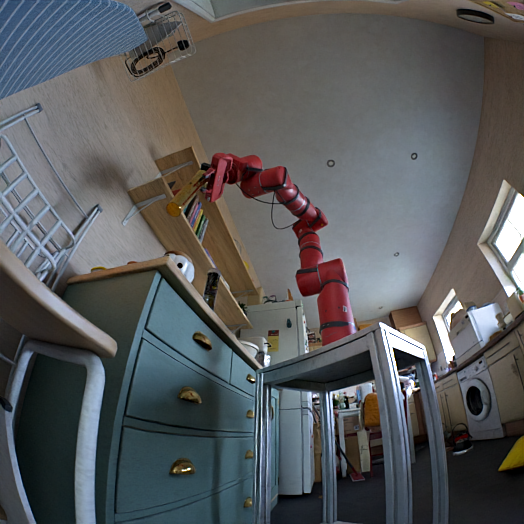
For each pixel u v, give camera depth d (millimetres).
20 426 239
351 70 1345
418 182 2089
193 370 557
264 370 699
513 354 951
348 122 1707
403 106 1509
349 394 3556
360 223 2576
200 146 1860
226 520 415
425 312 3666
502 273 1665
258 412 629
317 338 4219
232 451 624
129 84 873
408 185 2134
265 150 1957
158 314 457
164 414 386
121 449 246
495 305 1623
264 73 1418
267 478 476
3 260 98
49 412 273
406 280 3420
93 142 697
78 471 107
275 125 1772
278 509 833
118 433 259
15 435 220
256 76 1438
